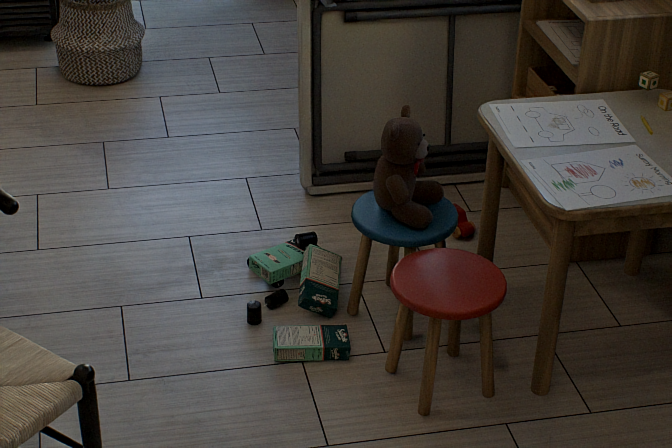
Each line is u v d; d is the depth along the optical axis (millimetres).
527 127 2708
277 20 4526
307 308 2893
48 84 3994
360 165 3401
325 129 3365
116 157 3577
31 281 3014
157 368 2733
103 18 3886
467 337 2865
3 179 3447
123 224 3257
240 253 3150
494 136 2684
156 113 3833
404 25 3295
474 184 3498
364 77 3329
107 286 3005
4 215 3279
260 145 3667
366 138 3402
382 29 3286
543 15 3216
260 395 2662
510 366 2775
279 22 4510
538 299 3008
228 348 2803
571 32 3126
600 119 2754
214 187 3441
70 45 3900
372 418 2607
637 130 2713
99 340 2816
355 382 2710
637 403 2674
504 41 3376
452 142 3464
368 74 3329
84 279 3028
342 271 3091
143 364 2744
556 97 2850
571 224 2457
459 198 3426
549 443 2554
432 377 2574
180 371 2726
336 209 3355
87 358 2757
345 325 2827
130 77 4033
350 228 3272
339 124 3368
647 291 3052
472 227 3236
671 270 3138
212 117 3820
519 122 2728
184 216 3301
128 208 3329
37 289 2985
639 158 2596
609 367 2782
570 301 3005
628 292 3046
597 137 2675
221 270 3080
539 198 2453
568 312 2964
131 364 2743
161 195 3394
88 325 2864
